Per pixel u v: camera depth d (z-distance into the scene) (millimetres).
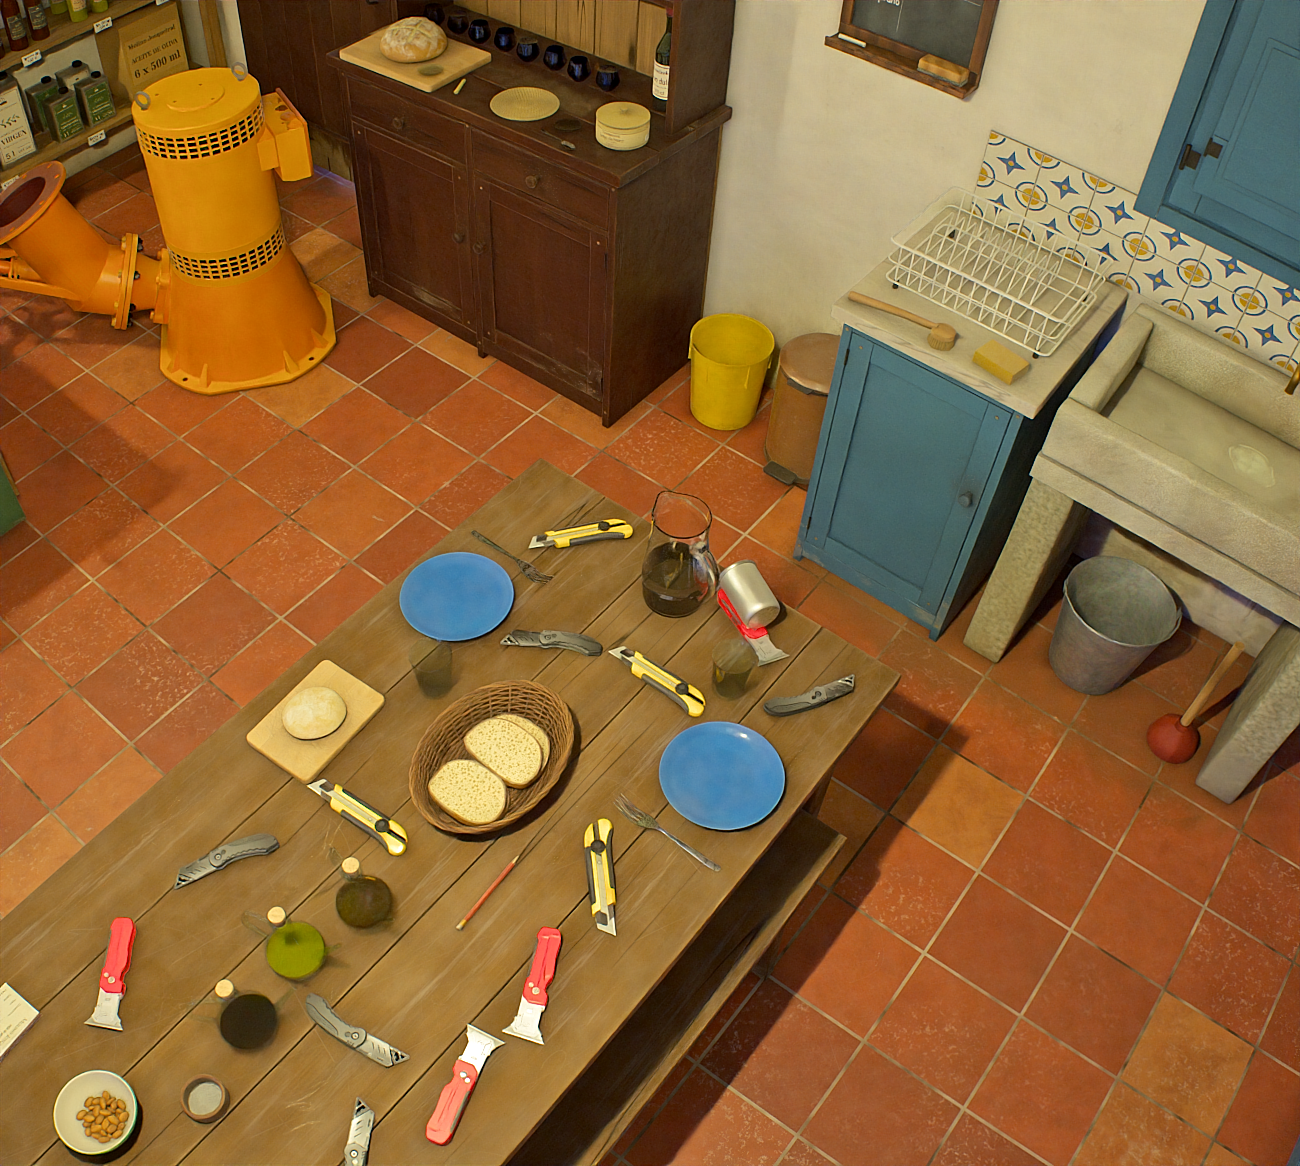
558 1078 1585
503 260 3300
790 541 3245
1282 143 2147
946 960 2506
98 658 2881
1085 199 2573
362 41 3151
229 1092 1537
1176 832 2725
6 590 2998
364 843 1800
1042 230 2696
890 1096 2312
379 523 3210
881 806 2742
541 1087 1575
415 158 3240
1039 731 2893
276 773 1861
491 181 3107
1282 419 2518
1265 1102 2305
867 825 2709
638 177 2890
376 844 1795
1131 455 2319
